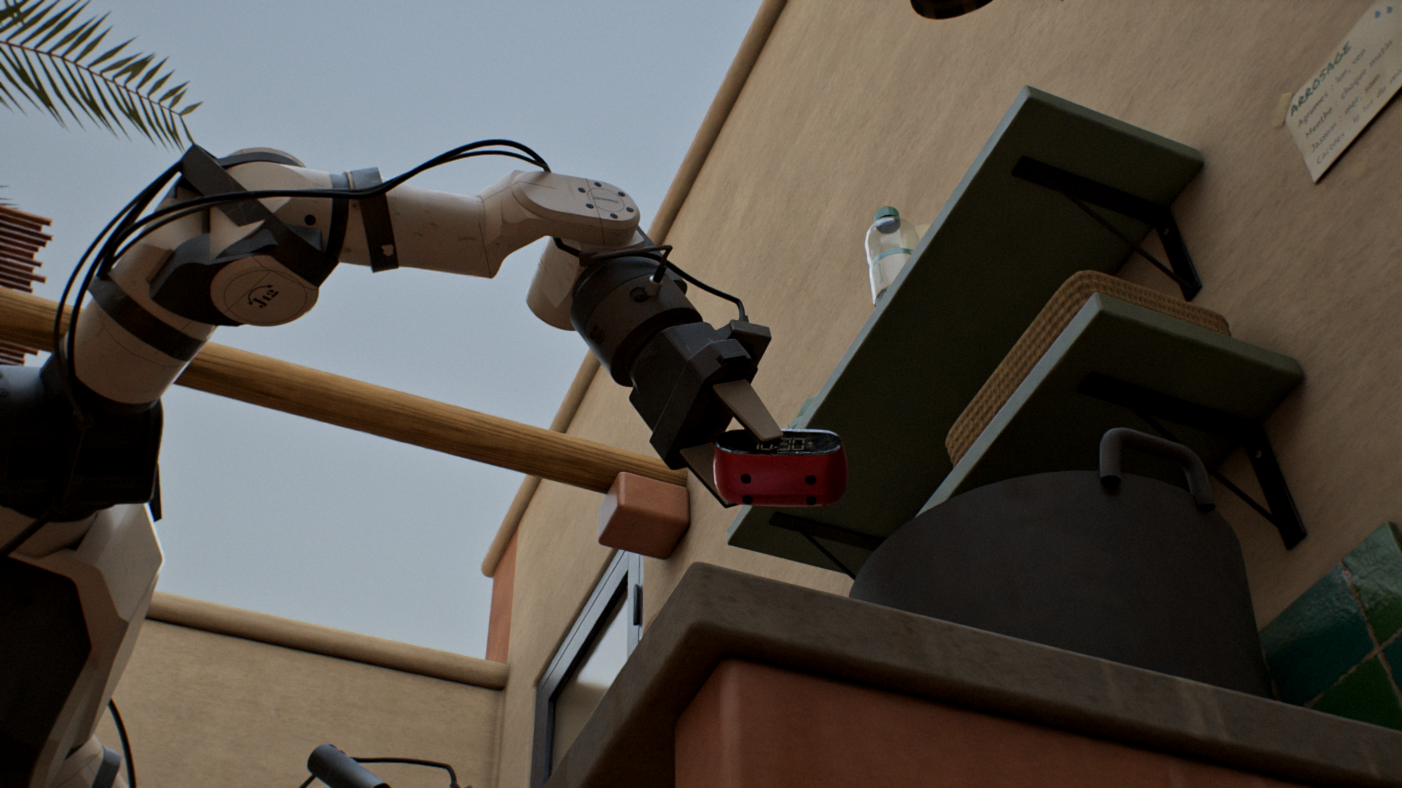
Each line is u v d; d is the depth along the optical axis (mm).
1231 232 1316
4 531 1226
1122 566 942
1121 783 748
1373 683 1007
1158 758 772
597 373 3609
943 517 1000
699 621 695
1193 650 915
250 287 1066
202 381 2401
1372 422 1088
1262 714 817
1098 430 1204
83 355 1141
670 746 763
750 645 702
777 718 685
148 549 1314
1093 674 782
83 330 1139
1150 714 778
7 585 1213
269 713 3325
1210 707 802
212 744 3218
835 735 692
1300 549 1123
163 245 1074
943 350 1545
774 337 2424
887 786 684
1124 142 1363
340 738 3354
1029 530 964
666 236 3323
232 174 1106
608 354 1131
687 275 1191
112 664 1270
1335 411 1128
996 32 1918
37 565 1232
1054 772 734
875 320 1518
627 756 769
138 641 3315
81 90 6479
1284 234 1245
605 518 2585
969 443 1293
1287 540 1133
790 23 2844
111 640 1254
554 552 3518
